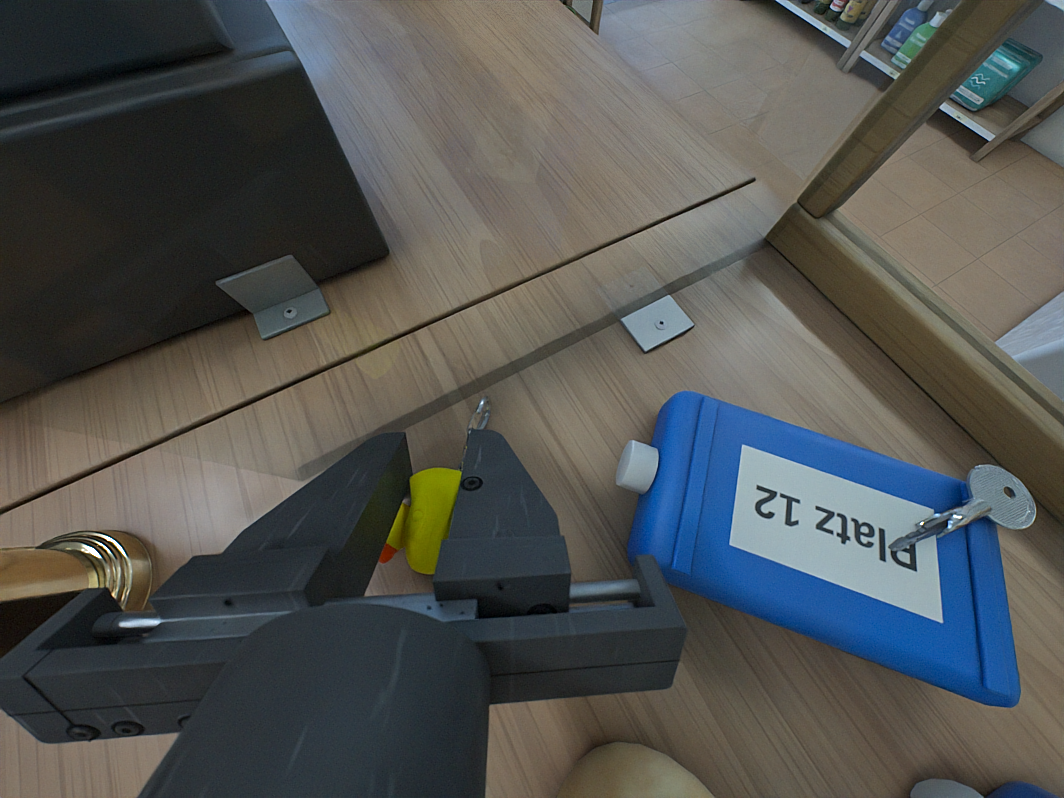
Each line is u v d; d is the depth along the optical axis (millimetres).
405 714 57
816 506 150
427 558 138
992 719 151
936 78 153
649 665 85
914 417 204
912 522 149
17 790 130
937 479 158
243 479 175
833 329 225
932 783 136
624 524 175
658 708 148
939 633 135
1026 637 164
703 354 214
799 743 145
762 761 143
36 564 130
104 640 87
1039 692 156
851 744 146
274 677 57
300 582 83
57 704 74
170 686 75
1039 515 185
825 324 226
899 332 206
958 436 201
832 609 136
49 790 130
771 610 136
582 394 200
